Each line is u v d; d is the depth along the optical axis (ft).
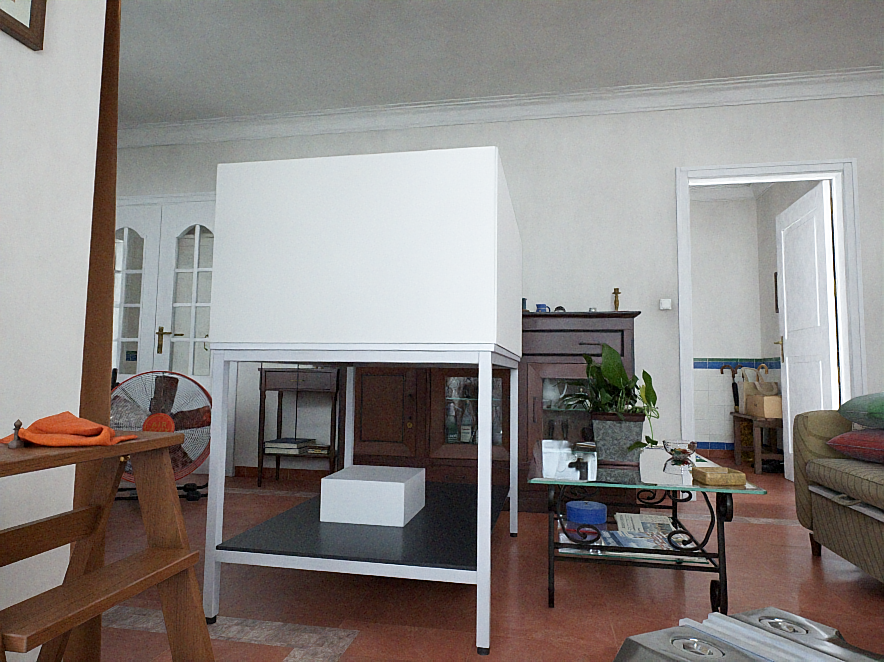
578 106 12.592
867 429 7.155
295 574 6.999
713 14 9.654
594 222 12.416
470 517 6.896
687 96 12.140
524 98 12.570
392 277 5.448
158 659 4.891
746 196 18.354
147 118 13.946
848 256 11.376
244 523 9.321
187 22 10.084
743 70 11.393
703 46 10.589
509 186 12.842
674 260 12.034
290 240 5.692
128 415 10.811
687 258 11.953
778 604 6.280
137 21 10.075
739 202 18.450
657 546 6.178
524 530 9.140
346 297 5.524
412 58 11.130
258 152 14.117
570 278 12.413
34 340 3.955
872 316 11.237
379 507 6.491
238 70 11.665
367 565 5.315
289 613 5.863
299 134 13.901
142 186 14.669
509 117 12.923
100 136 5.031
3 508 3.729
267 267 5.717
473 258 5.307
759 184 17.645
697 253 18.563
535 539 8.645
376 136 13.556
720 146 12.051
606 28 10.084
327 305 5.556
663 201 12.178
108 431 3.007
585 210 12.475
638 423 6.355
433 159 5.466
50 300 4.082
